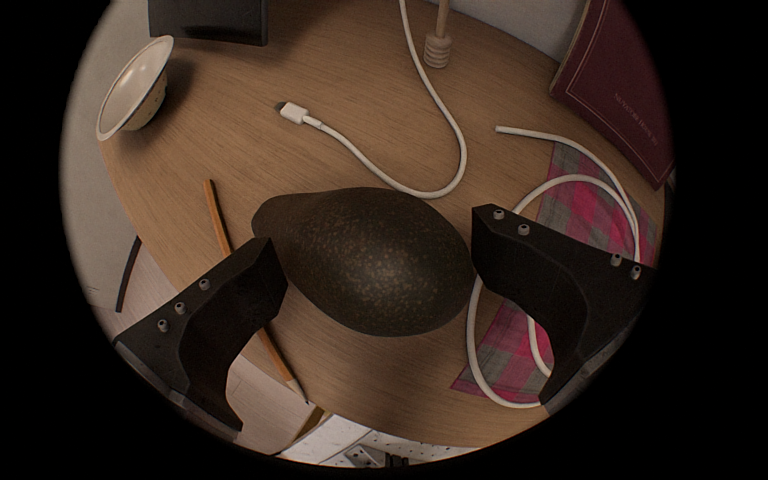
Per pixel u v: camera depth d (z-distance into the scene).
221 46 0.231
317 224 0.093
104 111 0.162
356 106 0.185
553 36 0.189
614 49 0.106
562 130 0.169
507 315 0.125
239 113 0.191
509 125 0.173
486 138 0.170
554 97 0.176
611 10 0.084
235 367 0.743
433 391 0.111
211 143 0.183
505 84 0.188
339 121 0.181
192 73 0.220
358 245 0.080
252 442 0.544
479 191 0.157
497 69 0.194
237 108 0.193
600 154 0.159
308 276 0.089
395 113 0.181
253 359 0.123
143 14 0.519
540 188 0.149
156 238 0.155
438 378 0.114
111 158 0.192
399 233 0.082
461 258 0.086
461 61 0.198
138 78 0.196
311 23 0.228
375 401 0.111
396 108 0.182
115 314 0.769
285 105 0.183
